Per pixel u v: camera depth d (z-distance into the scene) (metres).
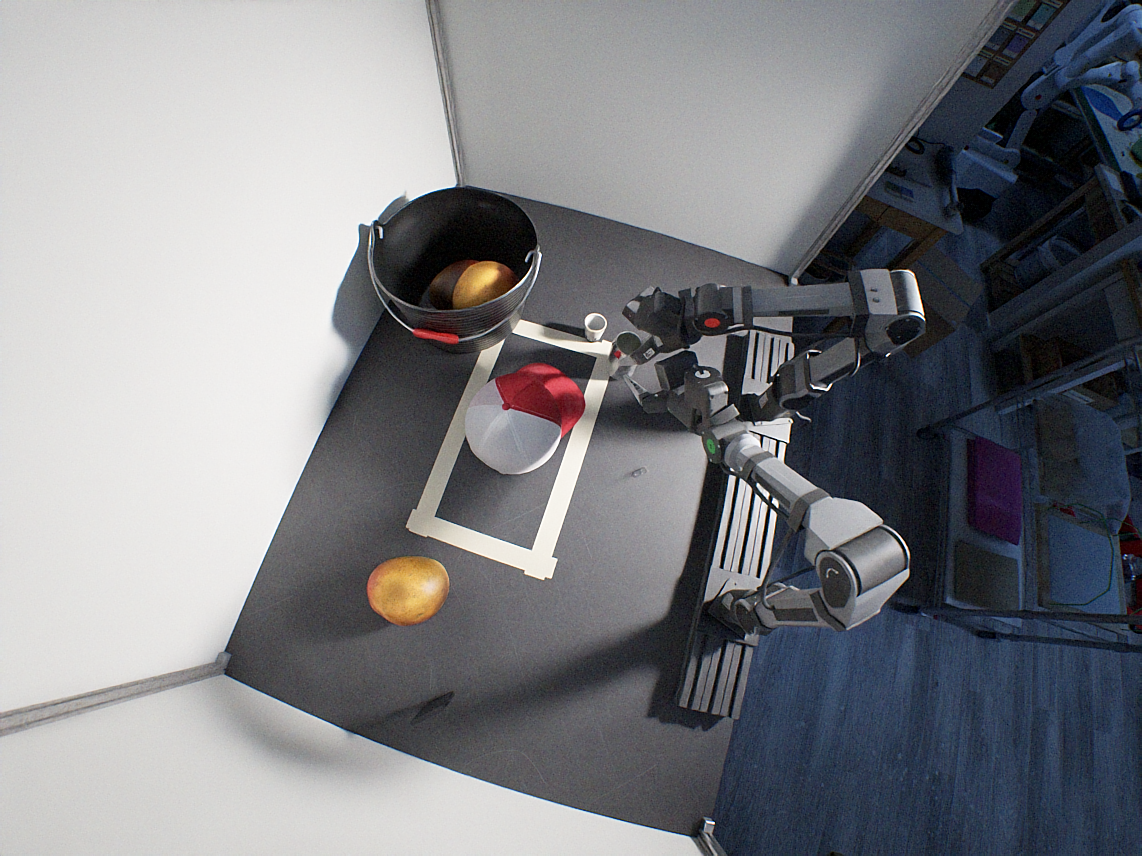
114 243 0.385
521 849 0.520
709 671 0.741
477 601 0.804
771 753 1.444
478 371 0.975
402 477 0.880
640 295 0.755
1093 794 1.388
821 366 0.725
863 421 1.976
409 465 0.890
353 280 0.855
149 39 0.346
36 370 0.346
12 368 0.326
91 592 0.450
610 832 0.625
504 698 0.742
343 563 0.810
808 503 0.476
